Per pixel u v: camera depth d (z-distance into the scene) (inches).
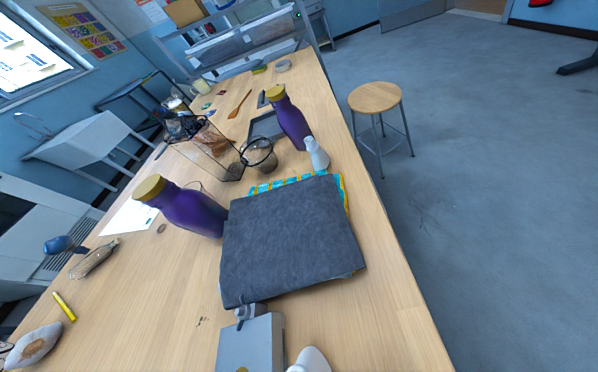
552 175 39.50
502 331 27.67
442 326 29.79
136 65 133.48
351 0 136.62
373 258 11.96
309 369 7.97
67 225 62.35
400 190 47.58
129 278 16.67
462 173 45.69
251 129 27.78
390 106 37.71
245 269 12.39
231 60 51.51
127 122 114.01
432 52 90.99
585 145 41.53
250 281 12.03
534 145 44.99
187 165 27.12
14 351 13.13
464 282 32.47
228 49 52.76
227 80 52.45
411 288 10.40
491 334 27.79
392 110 70.22
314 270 11.06
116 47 123.73
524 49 71.00
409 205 44.33
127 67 126.58
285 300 11.86
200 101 46.66
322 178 16.61
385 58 102.34
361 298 10.77
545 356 25.17
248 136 25.88
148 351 12.25
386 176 51.62
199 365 10.94
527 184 39.78
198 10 46.47
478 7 110.97
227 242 14.03
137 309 14.46
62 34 99.07
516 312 28.48
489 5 108.13
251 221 14.83
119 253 19.18
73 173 84.47
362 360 9.14
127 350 12.68
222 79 59.89
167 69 151.12
